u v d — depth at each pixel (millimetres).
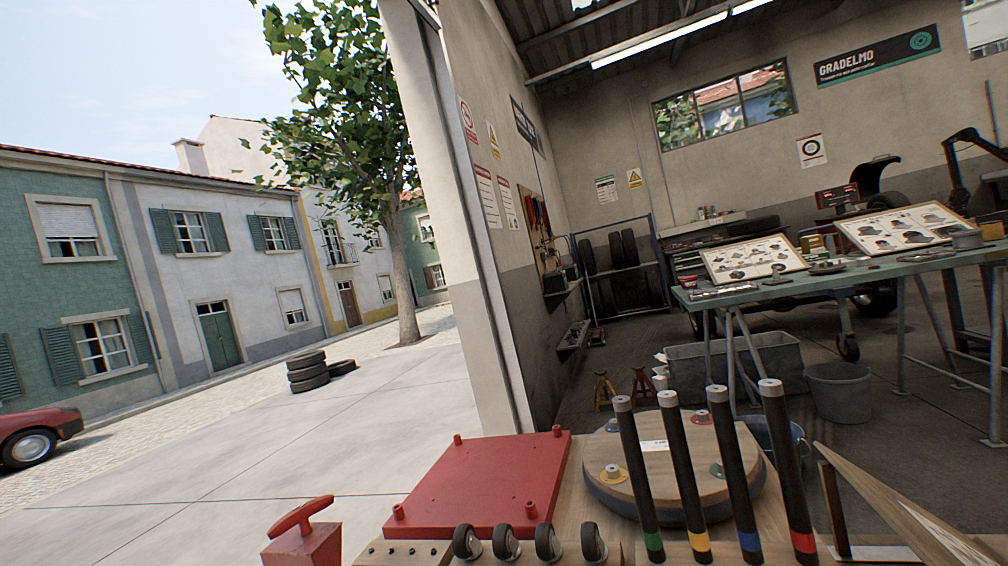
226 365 12135
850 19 4840
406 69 2002
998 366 1551
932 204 1973
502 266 2433
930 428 1779
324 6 7728
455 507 772
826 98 5004
